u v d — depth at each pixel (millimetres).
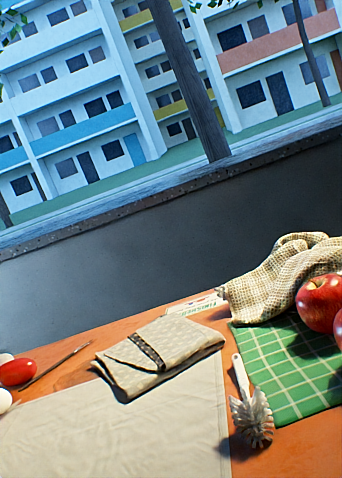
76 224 1717
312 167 1705
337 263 685
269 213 1753
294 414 500
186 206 1762
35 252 1834
